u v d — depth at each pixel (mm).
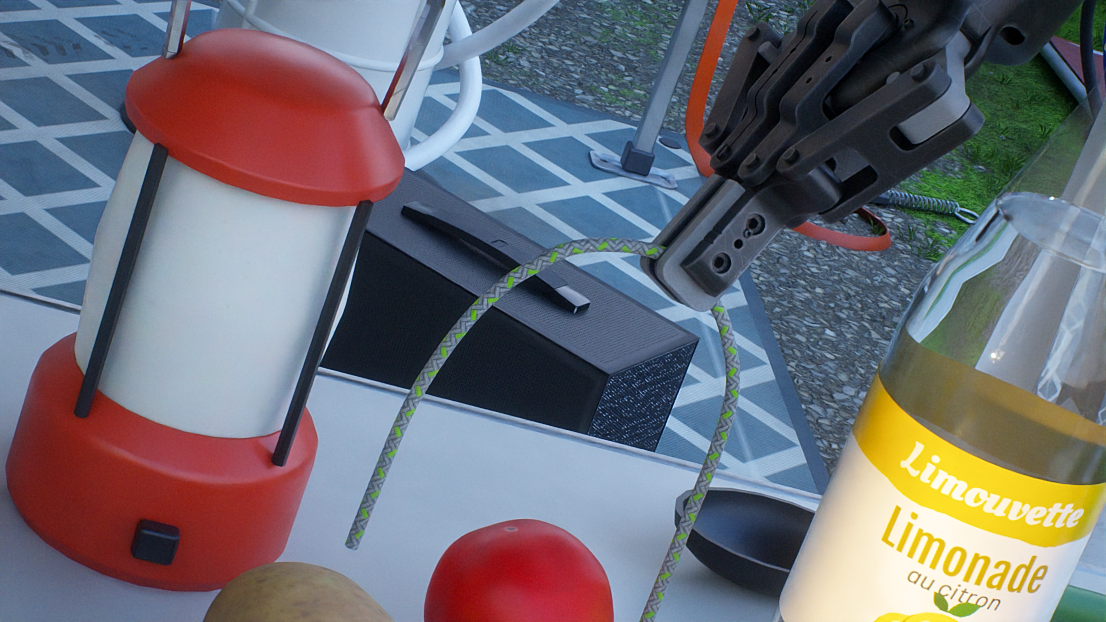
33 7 3390
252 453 918
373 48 3044
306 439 944
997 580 865
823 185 840
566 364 2427
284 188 867
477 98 3194
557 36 3980
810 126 854
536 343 2439
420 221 2566
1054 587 880
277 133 868
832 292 3433
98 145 3080
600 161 3554
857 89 849
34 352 1045
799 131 853
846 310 3394
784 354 3205
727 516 1085
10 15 3341
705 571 1066
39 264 2767
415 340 2506
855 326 3357
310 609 832
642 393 2495
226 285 884
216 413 907
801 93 854
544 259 856
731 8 3568
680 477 1133
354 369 2547
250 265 883
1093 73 1600
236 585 850
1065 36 4942
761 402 3052
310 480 1027
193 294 885
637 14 4205
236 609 839
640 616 1018
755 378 3106
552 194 3406
